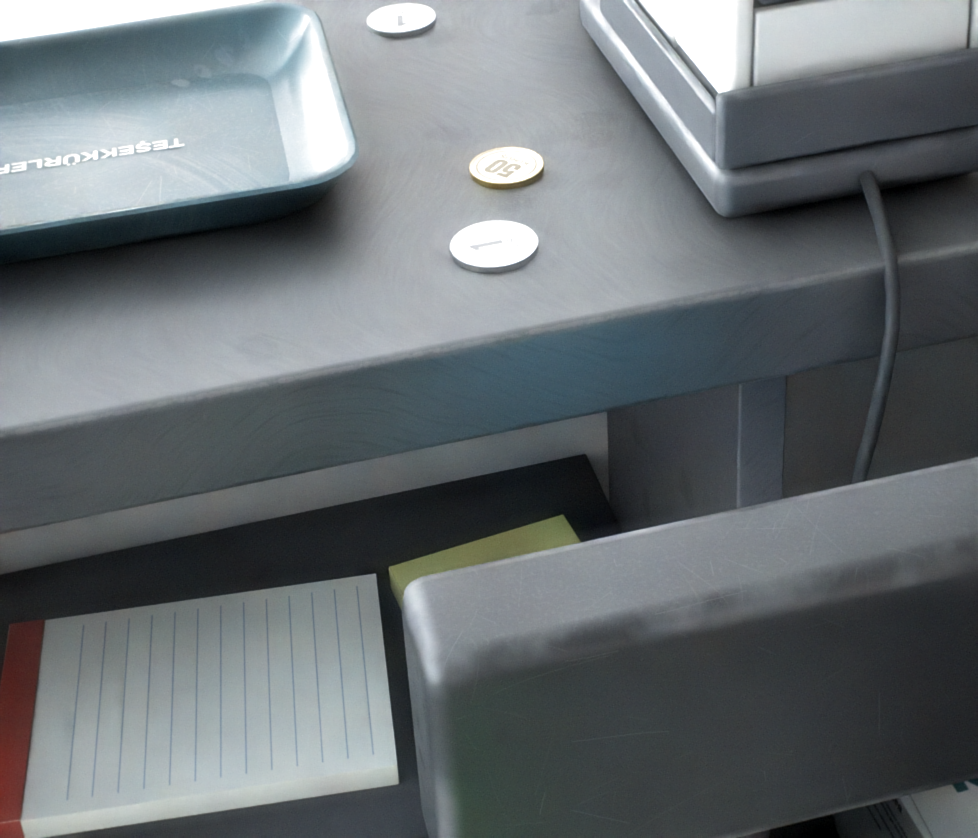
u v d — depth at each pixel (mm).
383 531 725
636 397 494
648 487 662
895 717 410
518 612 383
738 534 400
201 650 660
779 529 400
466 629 380
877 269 492
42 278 515
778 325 493
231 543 726
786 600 385
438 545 716
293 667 649
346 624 667
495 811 394
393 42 638
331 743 617
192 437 466
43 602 703
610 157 554
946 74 499
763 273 491
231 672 649
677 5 527
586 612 382
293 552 718
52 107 602
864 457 510
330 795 609
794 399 773
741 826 416
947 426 802
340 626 666
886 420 792
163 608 681
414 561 692
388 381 472
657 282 491
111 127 586
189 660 656
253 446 472
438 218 529
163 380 467
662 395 496
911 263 494
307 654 655
